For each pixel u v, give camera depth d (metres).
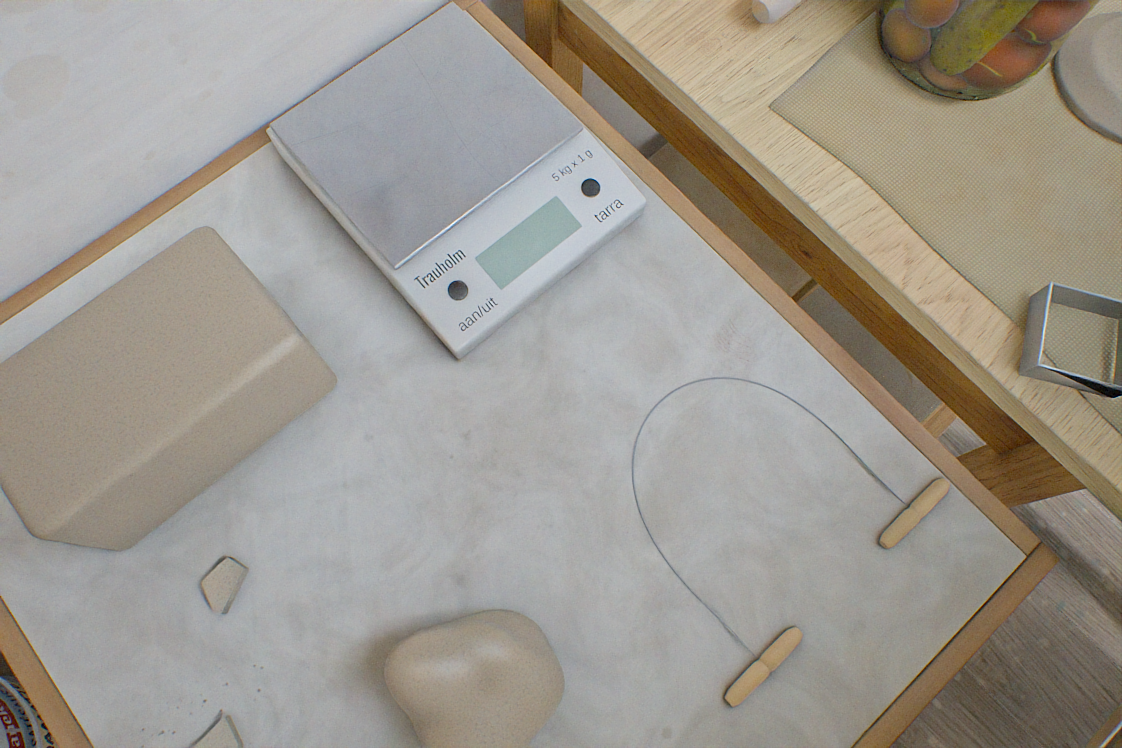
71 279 0.631
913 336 0.624
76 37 0.525
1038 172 0.572
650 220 0.650
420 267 0.592
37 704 0.532
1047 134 0.583
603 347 0.614
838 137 0.581
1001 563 0.562
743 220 1.290
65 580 0.557
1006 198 0.563
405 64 0.641
